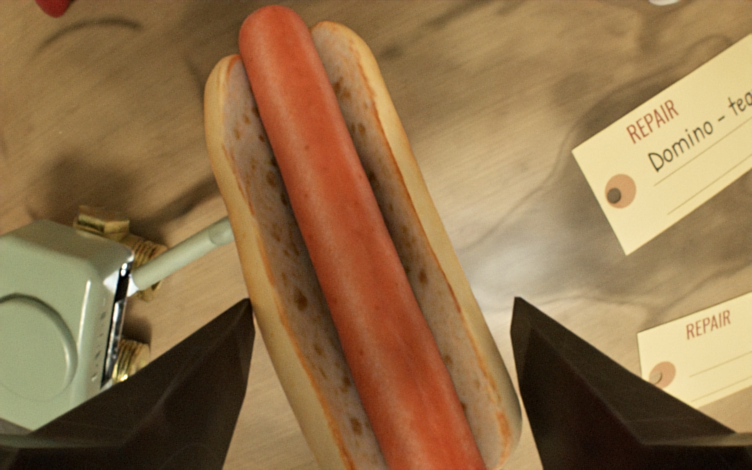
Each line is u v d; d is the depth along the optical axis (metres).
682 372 0.276
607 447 0.079
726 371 0.276
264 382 0.273
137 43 0.233
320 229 0.120
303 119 0.124
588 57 0.237
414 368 0.107
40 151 0.243
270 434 0.280
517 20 0.233
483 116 0.243
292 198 0.126
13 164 0.244
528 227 0.256
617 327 0.269
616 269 0.262
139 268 0.214
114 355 0.230
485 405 0.111
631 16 0.232
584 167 0.248
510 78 0.239
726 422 0.286
